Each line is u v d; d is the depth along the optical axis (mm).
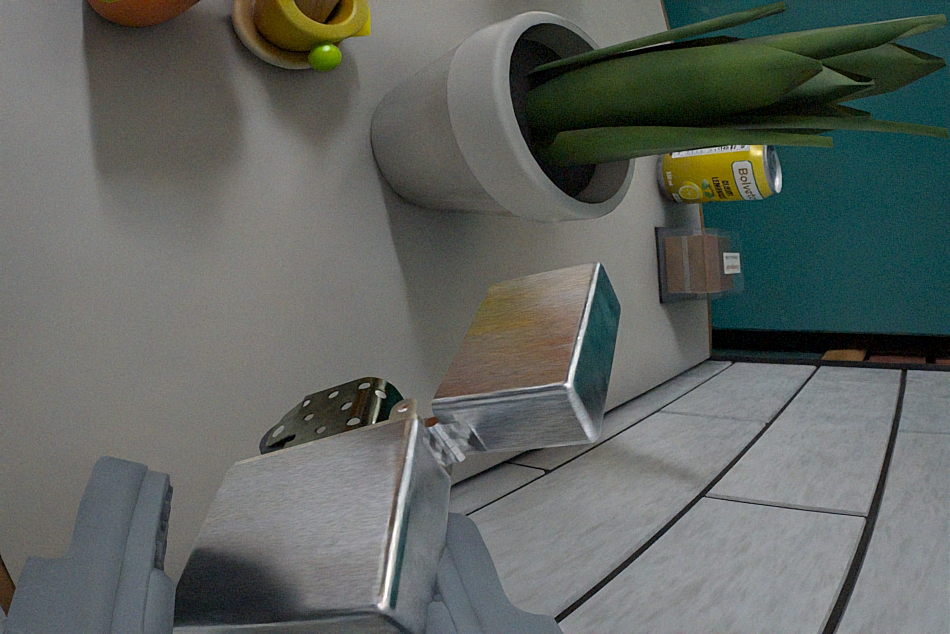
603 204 283
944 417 354
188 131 229
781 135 183
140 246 219
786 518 265
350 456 84
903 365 509
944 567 179
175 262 232
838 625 169
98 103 196
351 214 298
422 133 265
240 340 257
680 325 594
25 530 180
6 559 172
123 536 55
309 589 64
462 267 358
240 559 73
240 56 242
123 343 216
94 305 206
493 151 240
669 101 210
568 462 400
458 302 357
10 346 180
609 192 294
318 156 281
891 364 519
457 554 76
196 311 240
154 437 227
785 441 375
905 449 315
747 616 190
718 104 195
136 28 201
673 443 406
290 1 219
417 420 87
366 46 295
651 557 252
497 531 299
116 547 53
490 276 377
